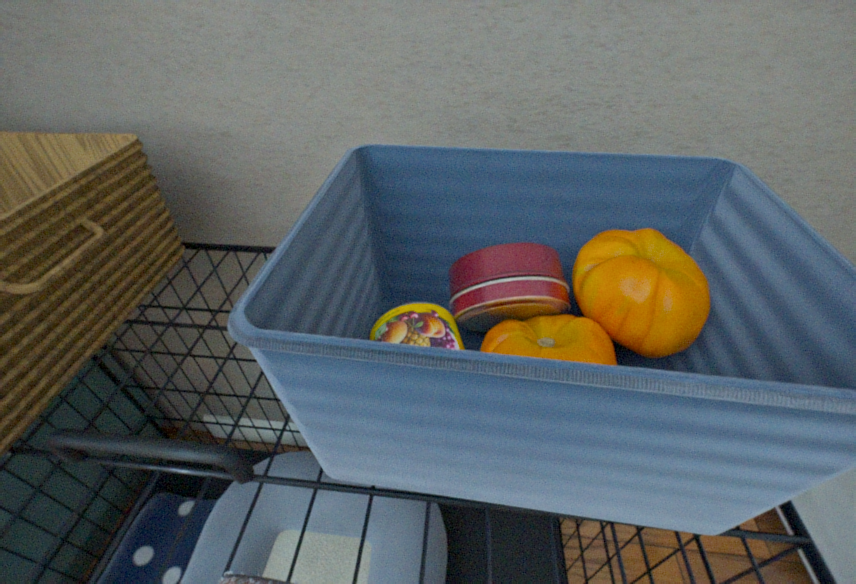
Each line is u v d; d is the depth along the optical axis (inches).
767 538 10.20
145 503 34.26
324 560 27.85
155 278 17.79
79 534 29.39
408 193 13.87
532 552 30.91
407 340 11.32
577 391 6.51
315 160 18.86
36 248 12.48
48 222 12.75
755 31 13.73
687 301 10.40
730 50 14.17
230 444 38.77
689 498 8.70
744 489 8.02
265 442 38.84
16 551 25.12
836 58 13.97
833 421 6.05
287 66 16.23
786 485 7.65
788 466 7.16
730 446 6.98
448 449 8.78
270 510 28.58
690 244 13.14
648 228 12.53
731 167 11.50
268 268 8.16
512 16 14.24
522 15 14.19
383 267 16.04
